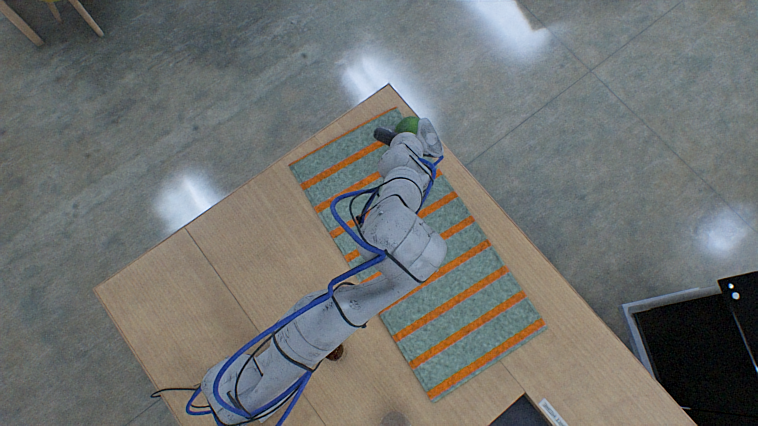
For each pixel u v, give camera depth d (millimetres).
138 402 2003
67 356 2049
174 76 2405
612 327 2102
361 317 721
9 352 2051
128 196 2238
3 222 2200
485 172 2286
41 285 2126
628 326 2075
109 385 2020
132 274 1237
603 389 1175
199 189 2250
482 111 2370
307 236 1268
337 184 1303
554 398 1168
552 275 1247
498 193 2259
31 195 2235
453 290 1230
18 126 2325
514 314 1216
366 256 675
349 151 1328
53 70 2406
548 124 2355
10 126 2325
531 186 2269
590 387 1175
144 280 1234
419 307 1218
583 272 2164
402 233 654
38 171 2266
